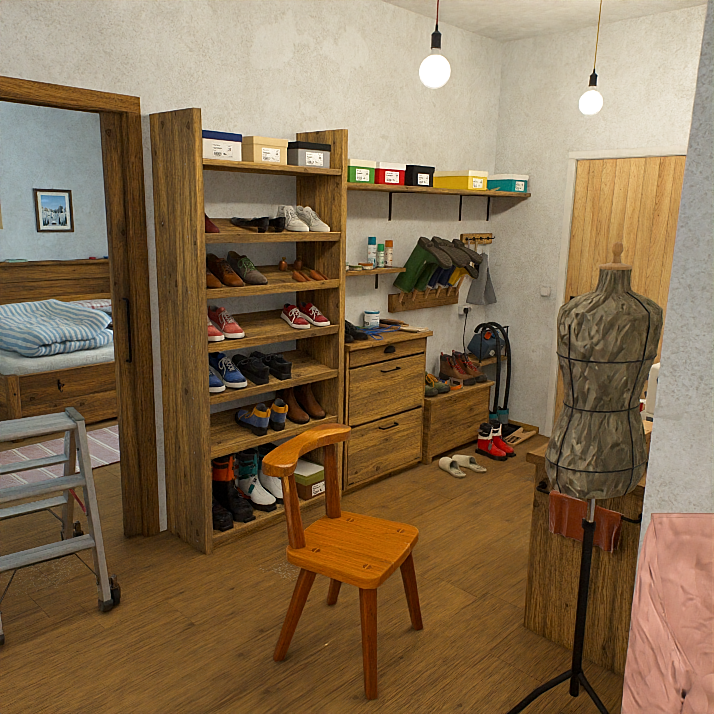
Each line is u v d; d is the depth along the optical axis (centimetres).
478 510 380.4
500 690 239.0
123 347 321.0
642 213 438.9
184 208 297.5
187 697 232.5
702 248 128.4
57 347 492.6
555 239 483.2
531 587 270.0
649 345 188.2
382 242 433.8
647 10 411.2
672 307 133.6
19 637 263.2
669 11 412.5
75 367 496.1
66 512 318.5
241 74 338.7
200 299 299.6
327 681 241.3
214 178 337.1
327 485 268.2
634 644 123.0
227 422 350.4
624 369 186.1
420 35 427.8
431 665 250.9
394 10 407.8
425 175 403.2
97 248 710.0
